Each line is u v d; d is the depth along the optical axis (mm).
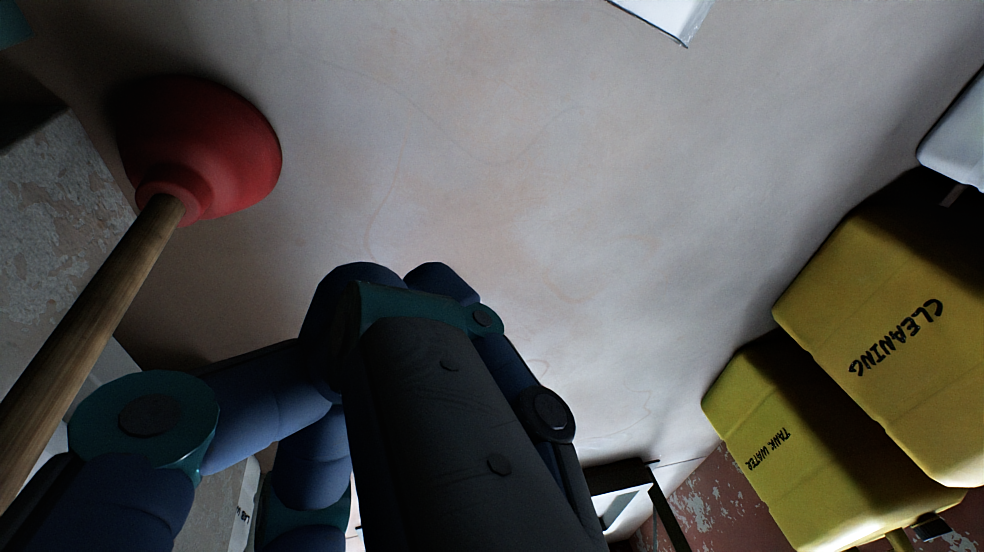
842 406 845
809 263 786
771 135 566
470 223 547
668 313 805
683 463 1491
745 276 781
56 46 332
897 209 705
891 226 665
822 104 551
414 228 531
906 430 650
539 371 837
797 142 586
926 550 869
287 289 549
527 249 603
